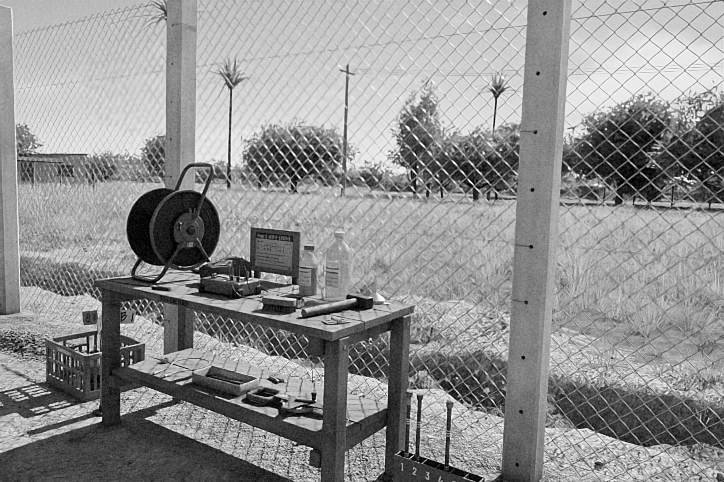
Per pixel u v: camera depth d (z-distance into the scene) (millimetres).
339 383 1678
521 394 2007
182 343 2649
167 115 3013
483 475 2085
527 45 1931
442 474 1624
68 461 2074
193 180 3072
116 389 2364
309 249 2132
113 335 2333
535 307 1963
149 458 2118
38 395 2677
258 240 2462
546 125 1909
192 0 2973
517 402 2017
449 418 1623
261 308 1894
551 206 1929
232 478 1998
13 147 4124
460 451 2268
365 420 1925
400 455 1736
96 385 2652
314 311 1802
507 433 2043
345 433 1726
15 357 3206
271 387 2129
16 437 2246
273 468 2079
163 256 2273
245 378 2216
